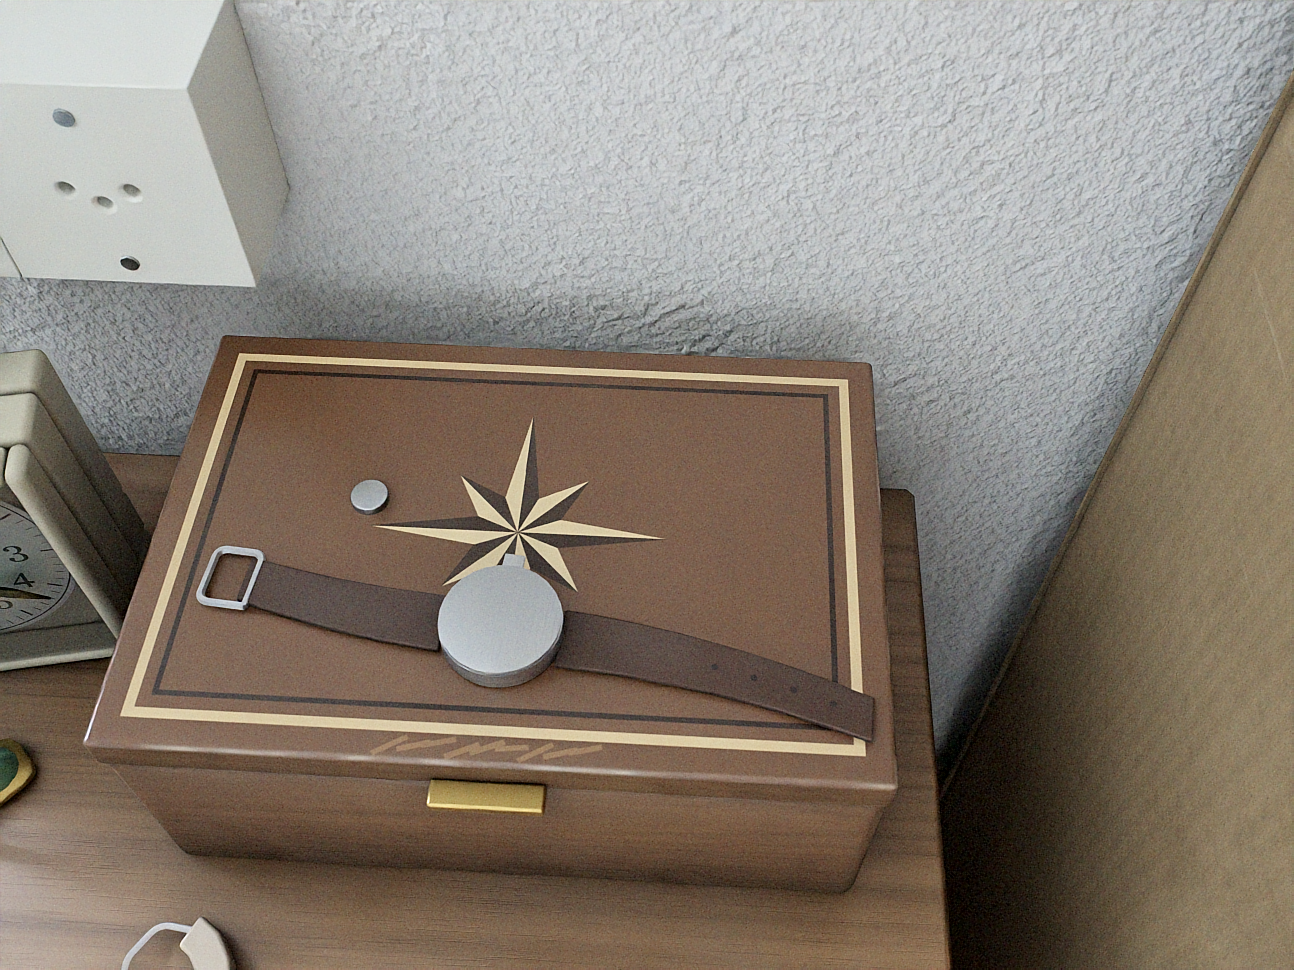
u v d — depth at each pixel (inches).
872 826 13.99
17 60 13.29
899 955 15.42
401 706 13.59
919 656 17.82
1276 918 12.25
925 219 16.23
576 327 18.27
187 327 18.77
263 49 14.72
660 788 13.38
